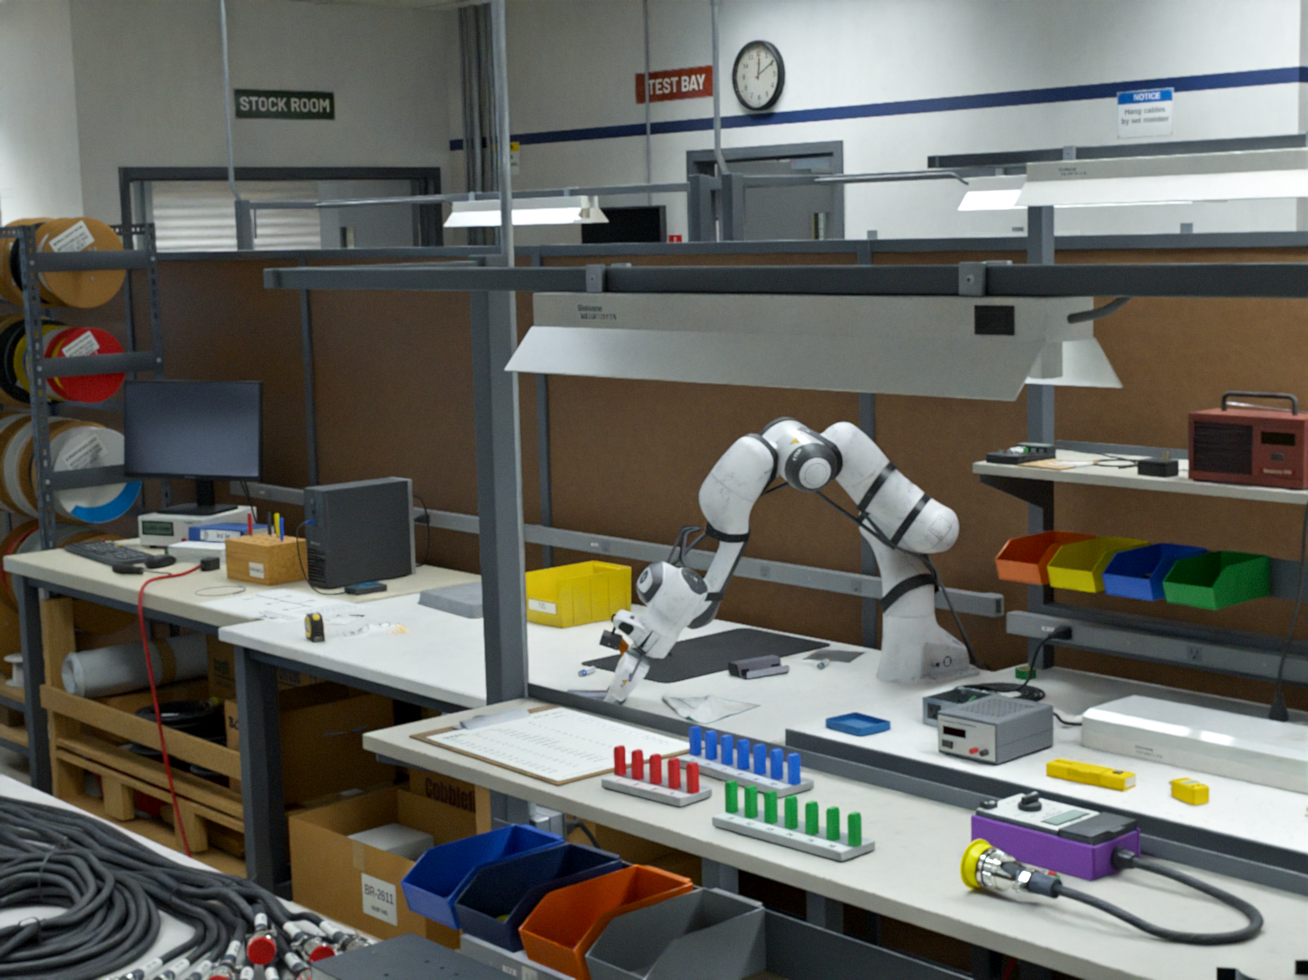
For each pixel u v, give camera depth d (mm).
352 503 5538
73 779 6244
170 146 9851
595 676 4356
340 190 11473
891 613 4220
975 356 1589
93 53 9544
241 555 5683
